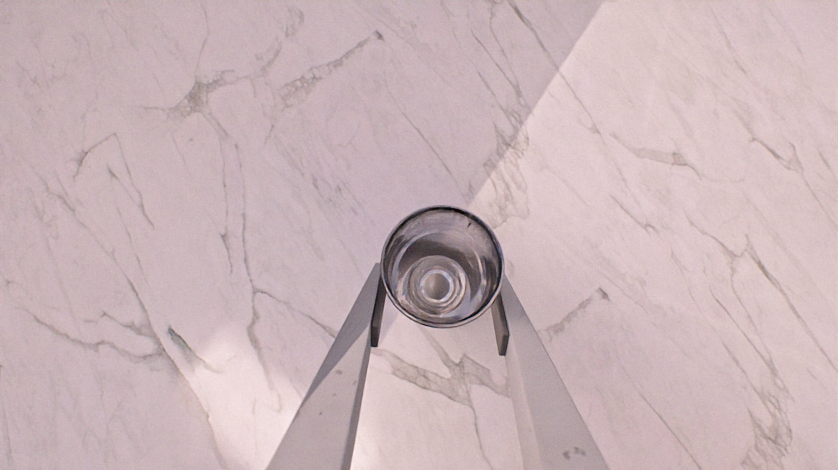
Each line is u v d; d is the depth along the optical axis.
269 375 0.210
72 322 0.218
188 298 0.218
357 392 0.104
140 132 0.235
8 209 0.230
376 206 0.223
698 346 0.205
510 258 0.216
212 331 0.215
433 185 0.224
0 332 0.218
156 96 0.238
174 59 0.242
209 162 0.230
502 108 0.230
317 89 0.236
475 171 0.224
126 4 0.250
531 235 0.217
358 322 0.124
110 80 0.241
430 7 0.242
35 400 0.212
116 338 0.216
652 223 0.216
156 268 0.221
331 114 0.233
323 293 0.216
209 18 0.246
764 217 0.215
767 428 0.198
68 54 0.245
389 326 0.212
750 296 0.208
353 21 0.242
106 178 0.231
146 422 0.208
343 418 0.096
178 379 0.211
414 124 0.230
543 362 0.113
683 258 0.212
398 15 0.242
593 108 0.228
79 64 0.244
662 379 0.203
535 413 0.099
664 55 0.232
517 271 0.214
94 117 0.238
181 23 0.246
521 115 0.229
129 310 0.218
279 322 0.214
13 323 0.219
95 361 0.214
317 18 0.243
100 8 0.250
